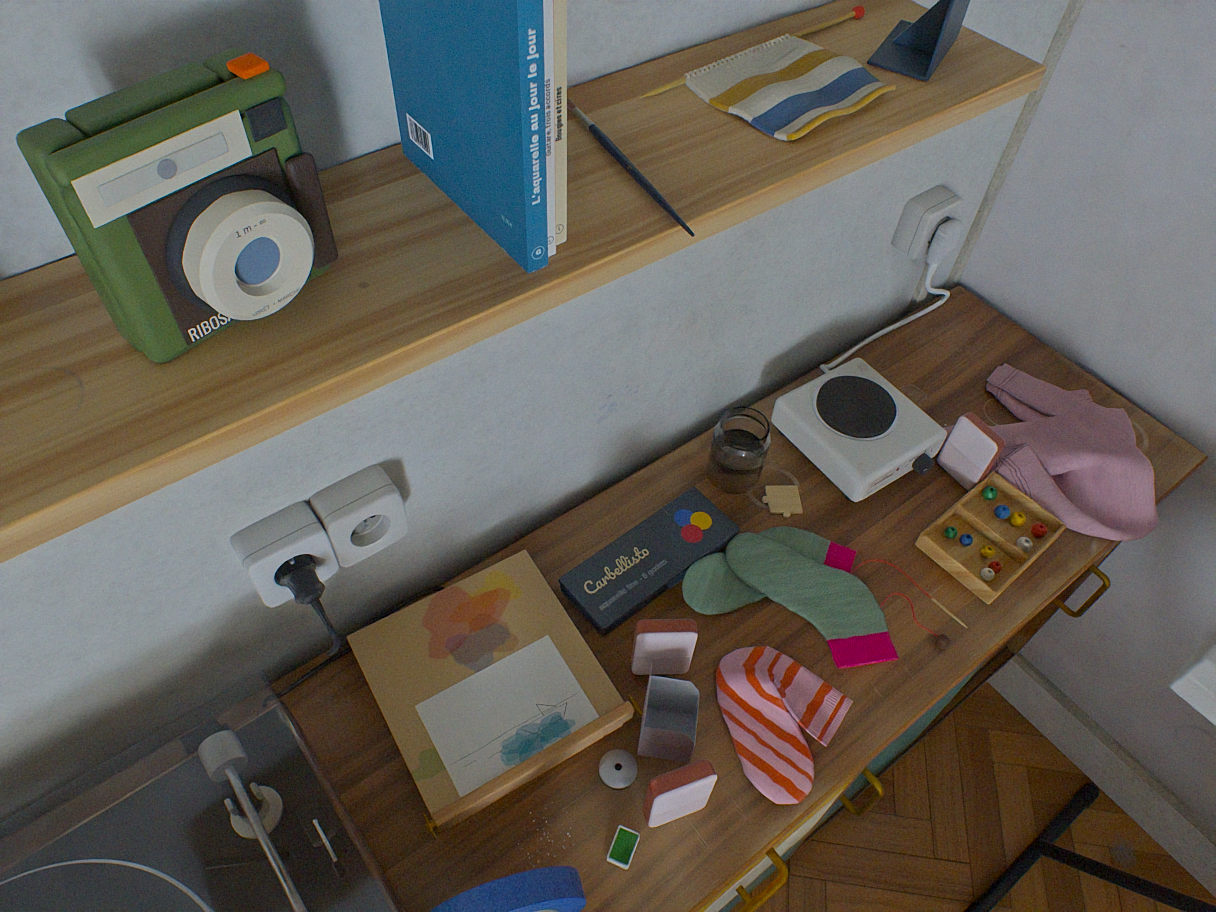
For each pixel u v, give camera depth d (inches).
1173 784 56.05
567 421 36.00
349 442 28.60
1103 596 53.85
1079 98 41.12
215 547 27.92
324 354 17.17
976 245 49.78
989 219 48.28
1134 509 39.46
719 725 33.25
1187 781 54.95
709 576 36.87
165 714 32.14
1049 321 48.13
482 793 29.89
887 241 43.32
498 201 18.56
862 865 57.32
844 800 44.88
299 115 20.09
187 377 16.63
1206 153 37.68
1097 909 55.99
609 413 37.66
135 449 15.46
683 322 36.50
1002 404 44.86
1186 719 52.79
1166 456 42.99
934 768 61.71
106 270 14.79
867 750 32.82
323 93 20.10
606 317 32.88
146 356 16.54
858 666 35.05
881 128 23.58
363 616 36.19
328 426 27.50
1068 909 55.95
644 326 34.88
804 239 38.14
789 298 40.89
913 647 35.69
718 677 34.15
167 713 32.18
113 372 16.65
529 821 30.71
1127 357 45.25
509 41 15.18
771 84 24.05
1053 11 38.42
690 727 33.10
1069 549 39.13
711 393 42.37
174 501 25.54
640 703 33.70
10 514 14.46
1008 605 37.13
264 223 15.41
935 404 44.67
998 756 62.42
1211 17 35.14
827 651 35.43
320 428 27.33
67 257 18.91
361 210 20.27
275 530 28.13
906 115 24.10
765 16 27.43
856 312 46.63
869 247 42.53
